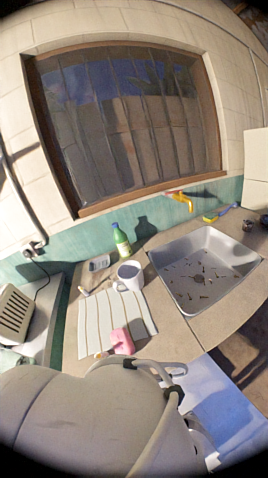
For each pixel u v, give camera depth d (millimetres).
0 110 162
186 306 425
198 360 227
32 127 265
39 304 404
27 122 246
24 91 168
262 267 287
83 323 300
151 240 629
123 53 229
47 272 575
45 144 350
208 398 116
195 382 170
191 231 604
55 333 339
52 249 528
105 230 579
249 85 325
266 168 459
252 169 558
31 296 453
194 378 182
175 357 181
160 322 270
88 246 588
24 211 402
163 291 357
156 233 677
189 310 405
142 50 220
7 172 289
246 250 393
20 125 239
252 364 335
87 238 567
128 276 408
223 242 527
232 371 365
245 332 556
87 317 320
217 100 407
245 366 350
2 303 227
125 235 502
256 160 500
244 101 401
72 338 255
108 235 596
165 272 621
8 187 328
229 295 267
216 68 264
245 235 446
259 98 389
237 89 348
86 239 567
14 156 287
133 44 181
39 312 364
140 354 204
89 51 168
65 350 219
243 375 305
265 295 212
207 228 611
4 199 339
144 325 271
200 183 623
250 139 463
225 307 244
